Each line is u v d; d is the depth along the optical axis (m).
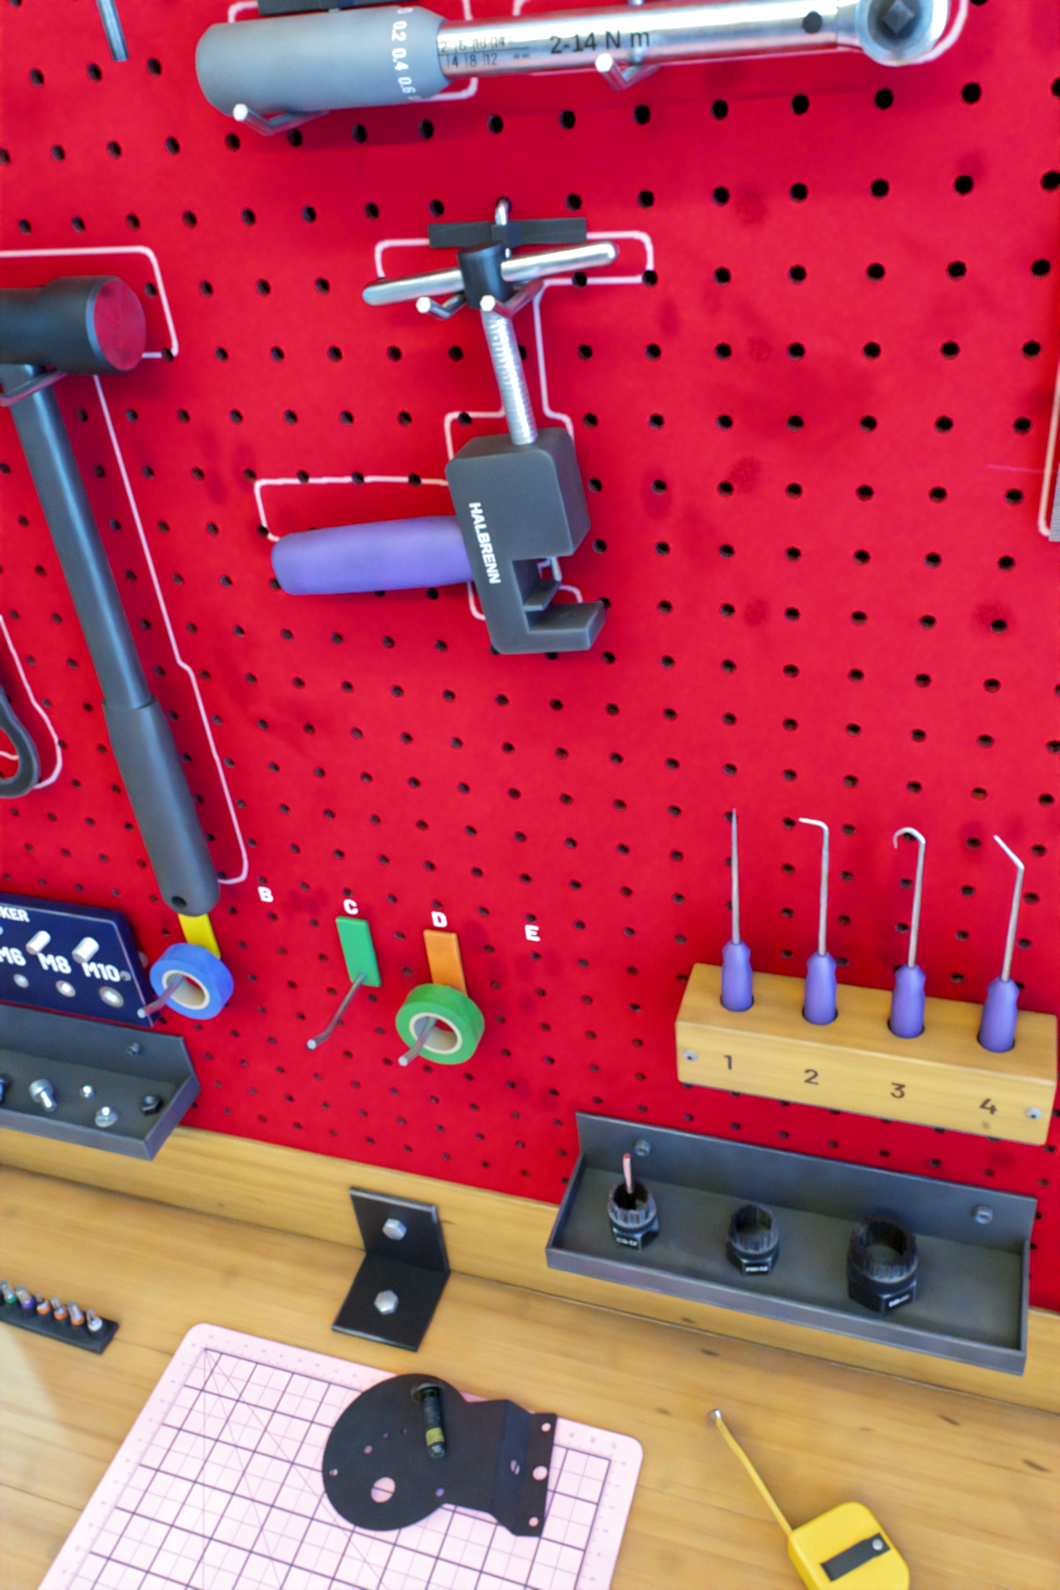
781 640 0.512
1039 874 0.536
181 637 0.612
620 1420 0.757
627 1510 0.711
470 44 0.395
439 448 0.512
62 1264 0.887
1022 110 0.386
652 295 0.451
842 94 0.398
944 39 0.382
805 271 0.465
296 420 0.531
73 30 0.463
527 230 0.451
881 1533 0.671
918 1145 0.650
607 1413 0.761
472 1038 0.671
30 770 0.679
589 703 0.559
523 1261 0.816
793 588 0.498
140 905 0.739
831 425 0.457
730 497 0.485
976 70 0.384
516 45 0.391
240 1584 0.700
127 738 0.609
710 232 0.433
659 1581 0.683
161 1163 0.889
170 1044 0.804
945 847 0.543
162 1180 0.902
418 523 0.507
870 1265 0.632
